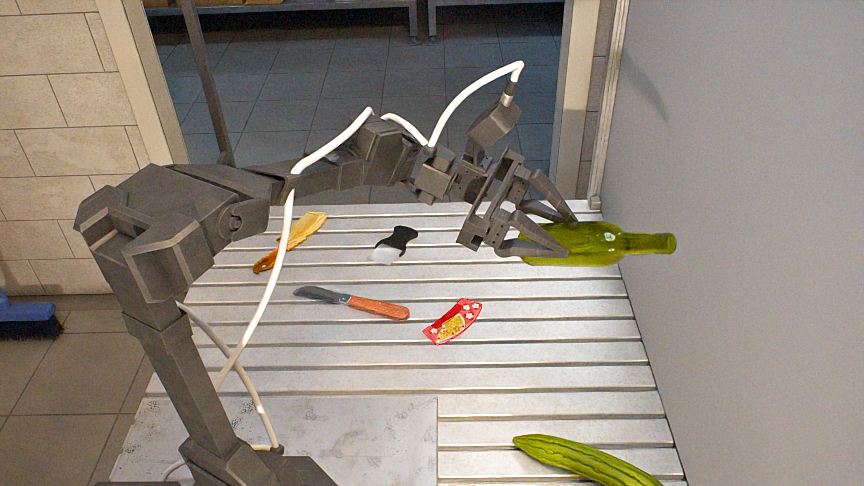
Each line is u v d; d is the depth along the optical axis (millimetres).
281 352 968
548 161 2654
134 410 1765
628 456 816
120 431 1714
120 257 448
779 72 550
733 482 657
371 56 3513
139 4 1628
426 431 838
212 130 2944
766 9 570
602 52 1617
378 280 1085
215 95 2391
